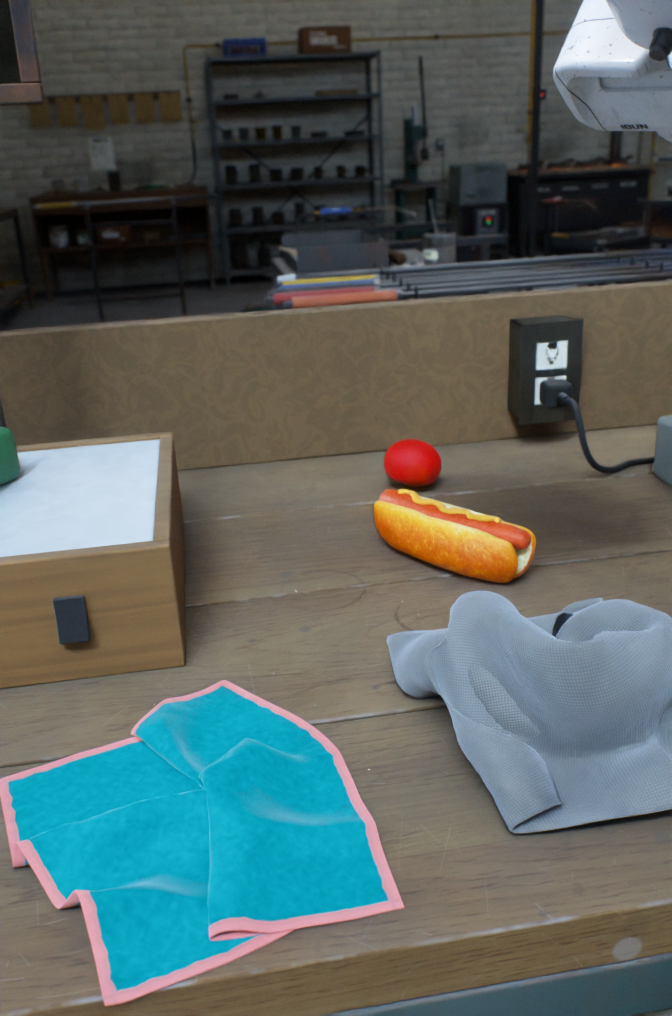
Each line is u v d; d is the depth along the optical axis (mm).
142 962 399
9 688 612
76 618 594
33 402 955
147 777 515
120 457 776
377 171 8579
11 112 7909
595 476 931
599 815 457
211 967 394
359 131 8130
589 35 474
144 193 7698
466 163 8685
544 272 2206
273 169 8172
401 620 673
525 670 492
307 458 1028
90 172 8186
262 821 451
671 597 685
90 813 489
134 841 454
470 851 453
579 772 498
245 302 7335
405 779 506
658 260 2322
